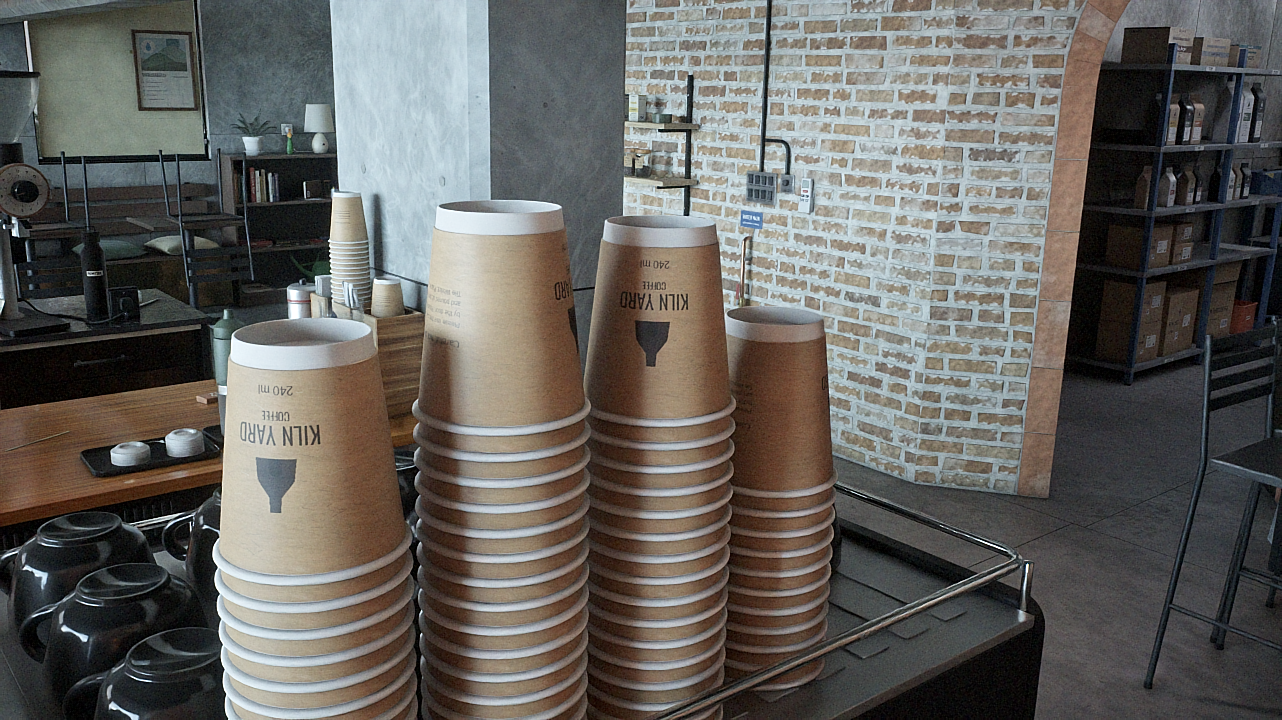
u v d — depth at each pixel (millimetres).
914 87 4568
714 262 526
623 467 528
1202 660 3392
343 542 433
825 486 605
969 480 4781
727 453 548
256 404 421
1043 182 4420
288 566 428
